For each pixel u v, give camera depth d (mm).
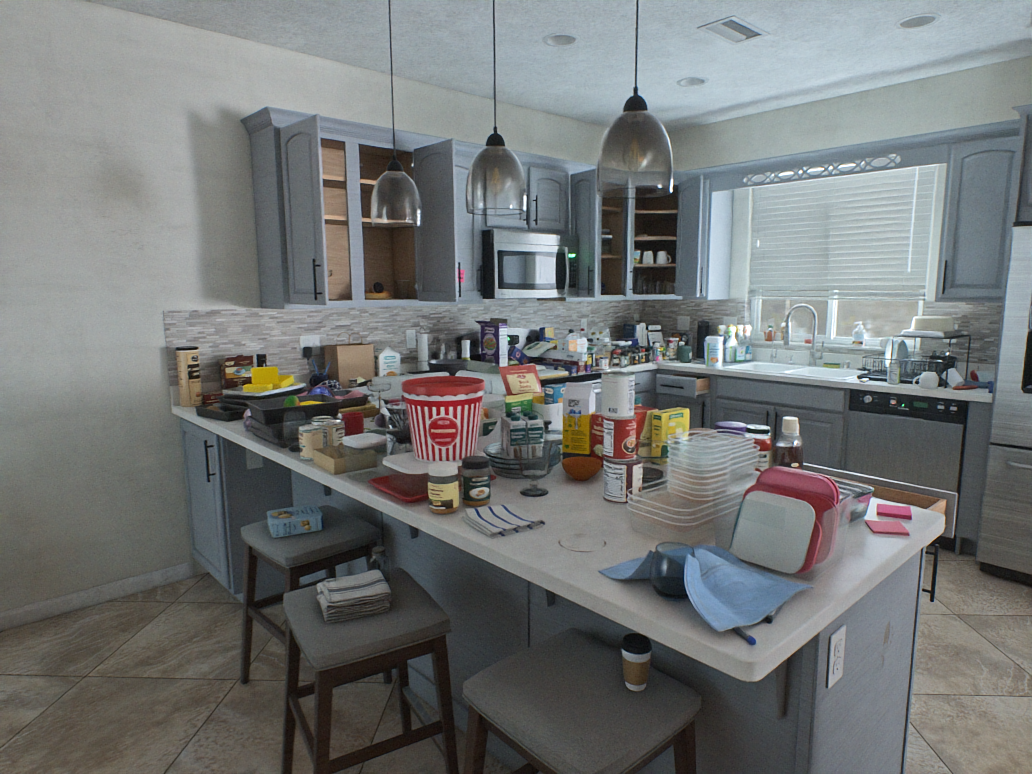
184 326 3285
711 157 5139
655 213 5097
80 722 2290
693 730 1432
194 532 3282
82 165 2936
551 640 1626
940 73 3952
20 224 2811
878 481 2160
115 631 2898
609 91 4272
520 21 3135
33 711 2352
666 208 5475
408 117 4016
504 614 2008
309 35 3291
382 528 2508
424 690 2387
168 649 2750
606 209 4906
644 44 3445
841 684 1390
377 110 3872
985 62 3761
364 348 3788
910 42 3442
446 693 1784
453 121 4239
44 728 2260
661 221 5525
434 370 3734
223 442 2886
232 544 2961
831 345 4605
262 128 3266
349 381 3726
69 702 2402
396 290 4039
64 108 2870
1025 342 3122
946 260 3741
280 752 2135
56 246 2904
